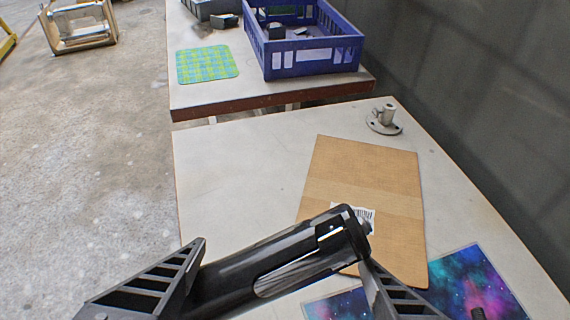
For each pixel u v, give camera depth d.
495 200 0.551
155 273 0.135
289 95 0.778
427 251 0.462
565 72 0.377
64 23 2.503
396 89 0.794
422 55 0.670
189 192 0.535
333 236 0.144
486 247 0.466
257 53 0.858
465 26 0.536
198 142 0.627
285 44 0.733
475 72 0.540
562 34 0.367
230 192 0.538
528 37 0.421
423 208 0.521
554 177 0.425
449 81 0.610
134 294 0.115
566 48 0.367
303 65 0.793
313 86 0.786
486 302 0.398
